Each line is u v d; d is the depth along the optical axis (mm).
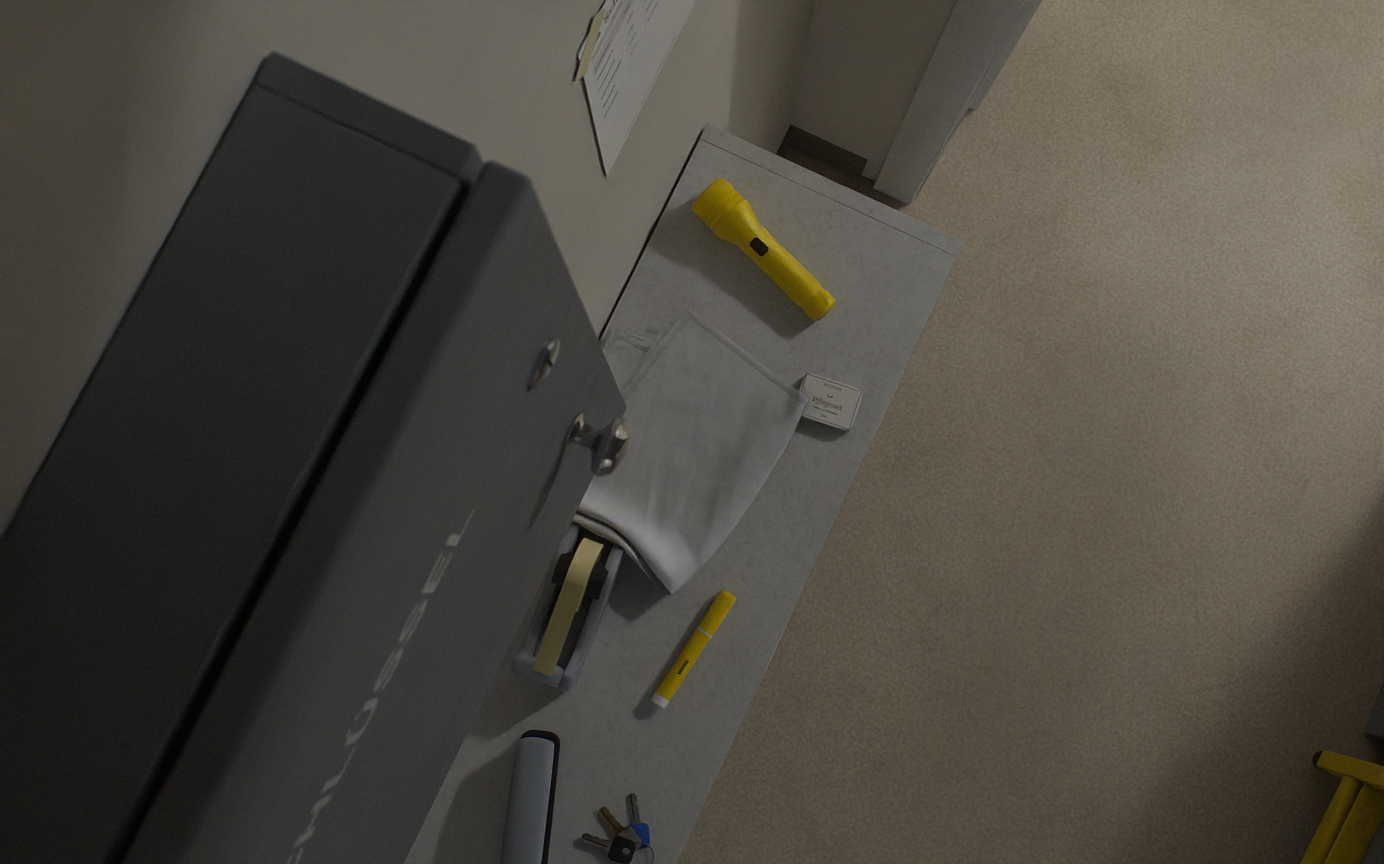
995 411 2075
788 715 2010
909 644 2026
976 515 2053
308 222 363
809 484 1156
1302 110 2144
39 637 347
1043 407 2076
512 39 571
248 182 364
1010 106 2142
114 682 346
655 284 1179
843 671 2020
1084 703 2015
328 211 363
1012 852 1985
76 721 344
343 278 361
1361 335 2095
